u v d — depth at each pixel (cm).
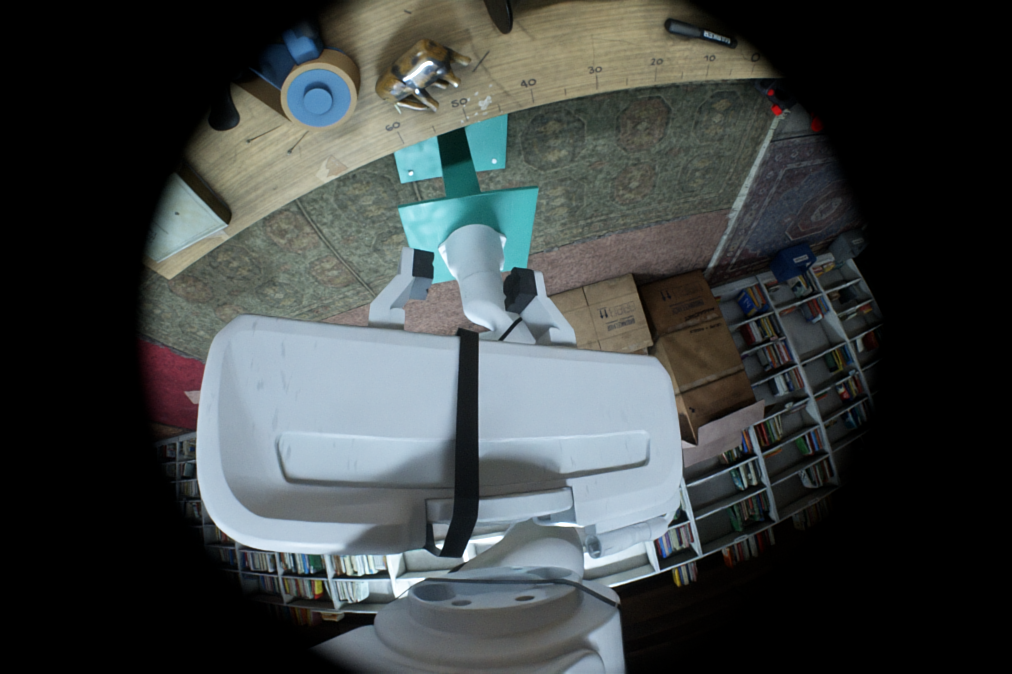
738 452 256.2
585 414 13.2
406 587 275.3
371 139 42.3
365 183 127.8
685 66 38.9
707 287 258.7
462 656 6.1
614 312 248.4
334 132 39.3
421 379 11.1
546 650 6.3
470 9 28.9
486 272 81.4
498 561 30.6
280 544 6.5
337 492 8.4
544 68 38.1
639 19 32.0
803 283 293.6
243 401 8.2
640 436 14.2
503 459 11.3
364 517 7.8
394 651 6.7
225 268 141.3
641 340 244.6
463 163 98.9
